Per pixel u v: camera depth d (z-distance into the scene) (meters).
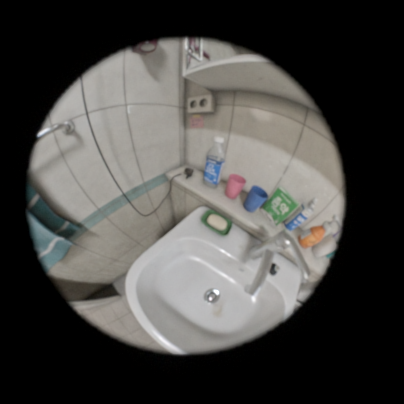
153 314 0.099
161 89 0.186
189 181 0.395
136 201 0.407
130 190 0.352
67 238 0.138
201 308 0.158
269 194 0.262
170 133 0.351
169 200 0.615
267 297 0.106
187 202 0.470
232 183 0.269
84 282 0.213
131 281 0.147
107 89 0.080
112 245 0.381
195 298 0.192
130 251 0.537
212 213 0.328
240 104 0.168
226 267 0.252
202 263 0.298
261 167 0.245
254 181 0.292
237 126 0.228
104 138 0.175
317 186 0.091
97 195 0.239
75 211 0.176
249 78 0.062
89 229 0.243
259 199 0.208
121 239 0.424
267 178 0.244
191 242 0.280
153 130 0.287
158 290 0.202
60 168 0.094
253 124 0.185
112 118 0.156
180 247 0.295
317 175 0.083
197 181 0.396
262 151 0.214
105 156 0.208
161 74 0.135
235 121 0.221
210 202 0.324
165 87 0.187
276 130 0.141
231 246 0.233
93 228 0.259
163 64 0.100
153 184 0.440
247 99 0.141
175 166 0.494
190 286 0.230
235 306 0.142
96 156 0.183
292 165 0.151
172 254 0.287
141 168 0.345
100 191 0.244
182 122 0.355
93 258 0.282
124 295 0.422
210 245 0.248
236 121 0.218
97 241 0.290
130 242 0.498
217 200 0.306
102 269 0.354
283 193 0.166
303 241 0.115
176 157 0.463
